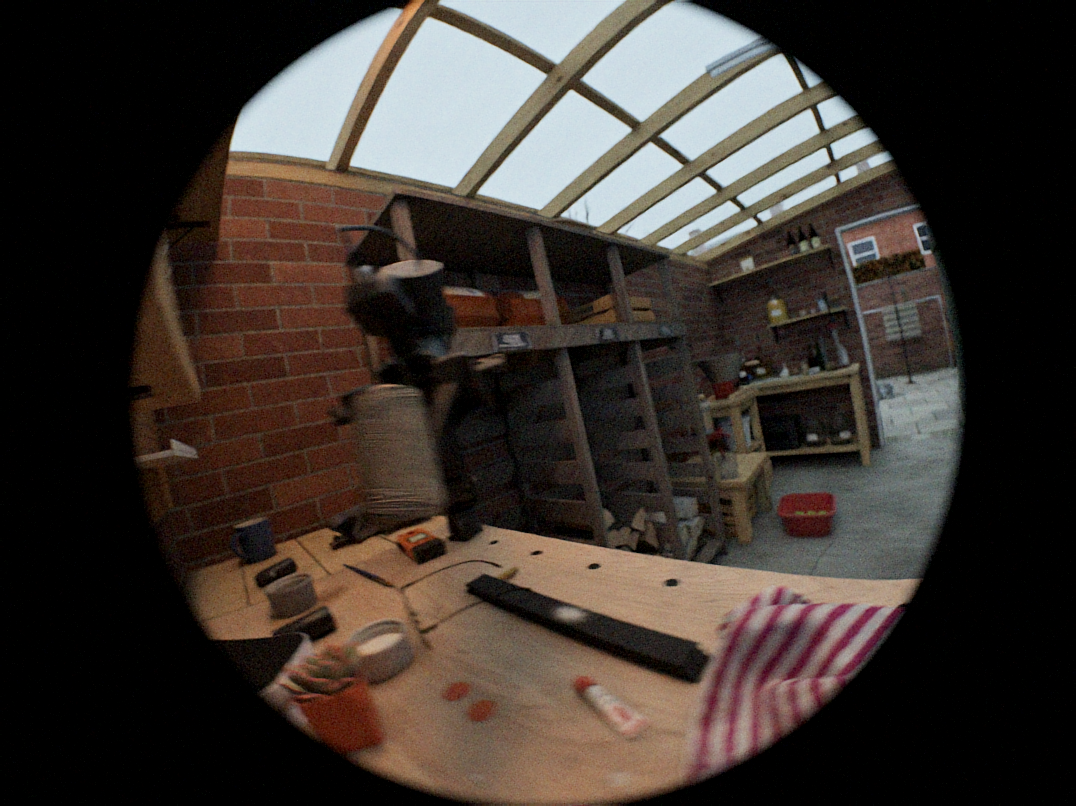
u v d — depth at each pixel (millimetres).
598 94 1341
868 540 1669
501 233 1260
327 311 1141
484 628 404
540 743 236
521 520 1527
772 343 3408
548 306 1266
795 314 3222
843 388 3034
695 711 234
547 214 2034
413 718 277
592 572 484
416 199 934
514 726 256
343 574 644
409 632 420
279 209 1064
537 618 389
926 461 2279
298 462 1021
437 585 538
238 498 897
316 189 1154
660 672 283
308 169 1138
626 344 1650
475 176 1543
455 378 302
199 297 887
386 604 502
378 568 647
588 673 301
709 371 2803
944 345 5028
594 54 1051
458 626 417
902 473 2258
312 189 1145
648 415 1623
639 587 422
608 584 445
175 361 175
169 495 729
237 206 973
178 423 820
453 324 430
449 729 261
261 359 989
